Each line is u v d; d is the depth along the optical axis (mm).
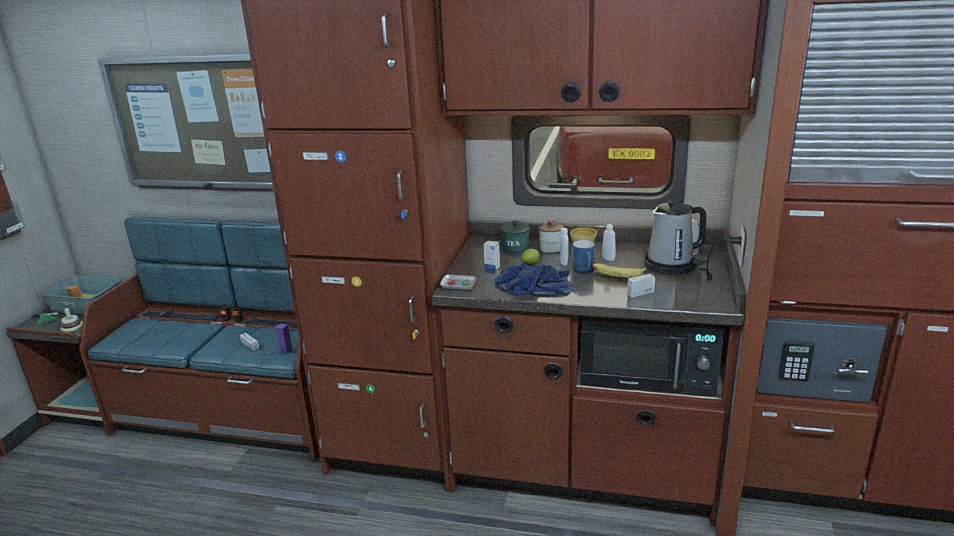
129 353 3016
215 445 3144
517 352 2429
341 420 2740
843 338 2281
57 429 3322
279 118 2259
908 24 1872
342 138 2235
